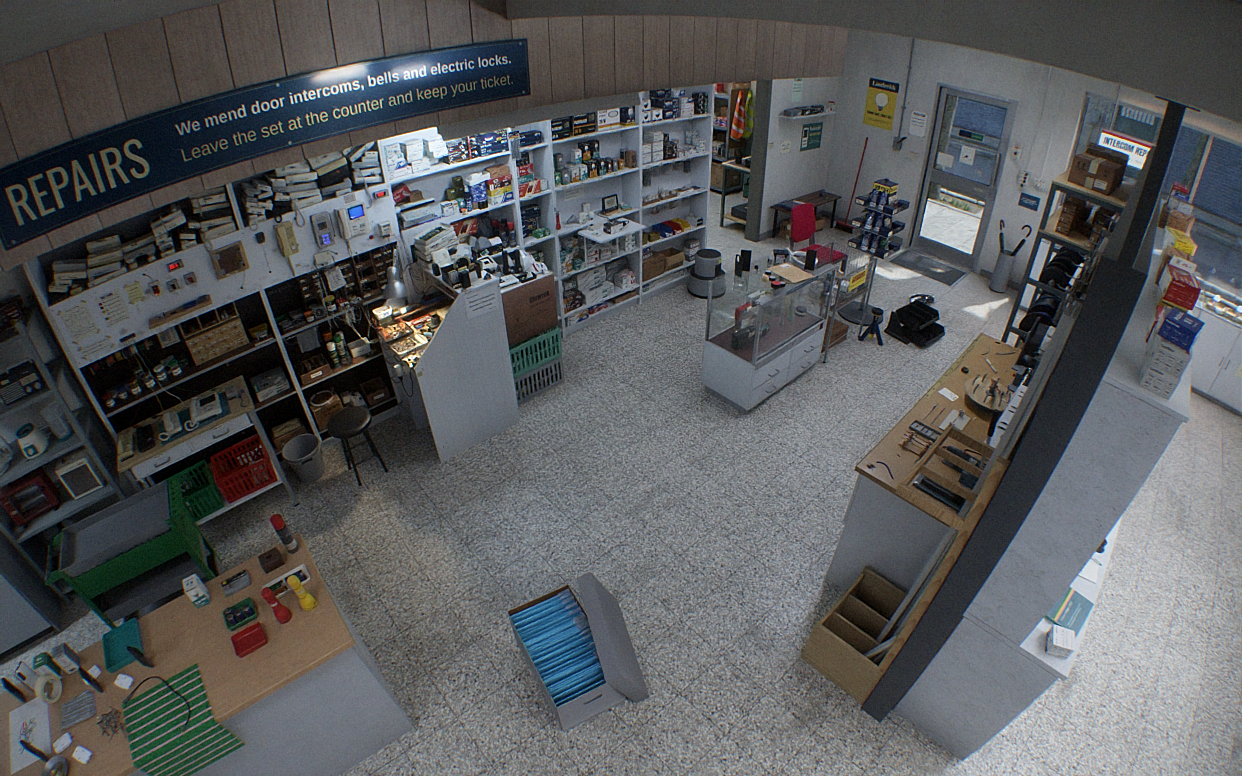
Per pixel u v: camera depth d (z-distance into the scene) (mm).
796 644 2746
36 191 1253
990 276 6294
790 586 3040
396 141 3529
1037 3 883
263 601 1926
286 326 3353
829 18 1245
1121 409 1230
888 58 6075
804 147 6822
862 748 2271
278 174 2938
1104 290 1095
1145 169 2083
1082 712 2236
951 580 1770
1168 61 743
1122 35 788
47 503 2471
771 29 3298
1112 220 2516
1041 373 1477
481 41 2167
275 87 1695
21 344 2305
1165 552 2967
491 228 4381
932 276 6304
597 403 4382
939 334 5091
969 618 1878
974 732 2043
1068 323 1353
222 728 1539
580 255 5020
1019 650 1740
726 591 3029
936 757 2189
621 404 4371
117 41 1258
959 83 5583
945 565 1791
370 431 4107
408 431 4112
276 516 2034
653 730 2401
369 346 3910
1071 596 1853
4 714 1310
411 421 4206
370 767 2181
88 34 1135
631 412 4293
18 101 1107
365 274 3715
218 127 1619
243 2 1485
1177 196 2398
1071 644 1647
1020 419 1657
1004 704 1869
